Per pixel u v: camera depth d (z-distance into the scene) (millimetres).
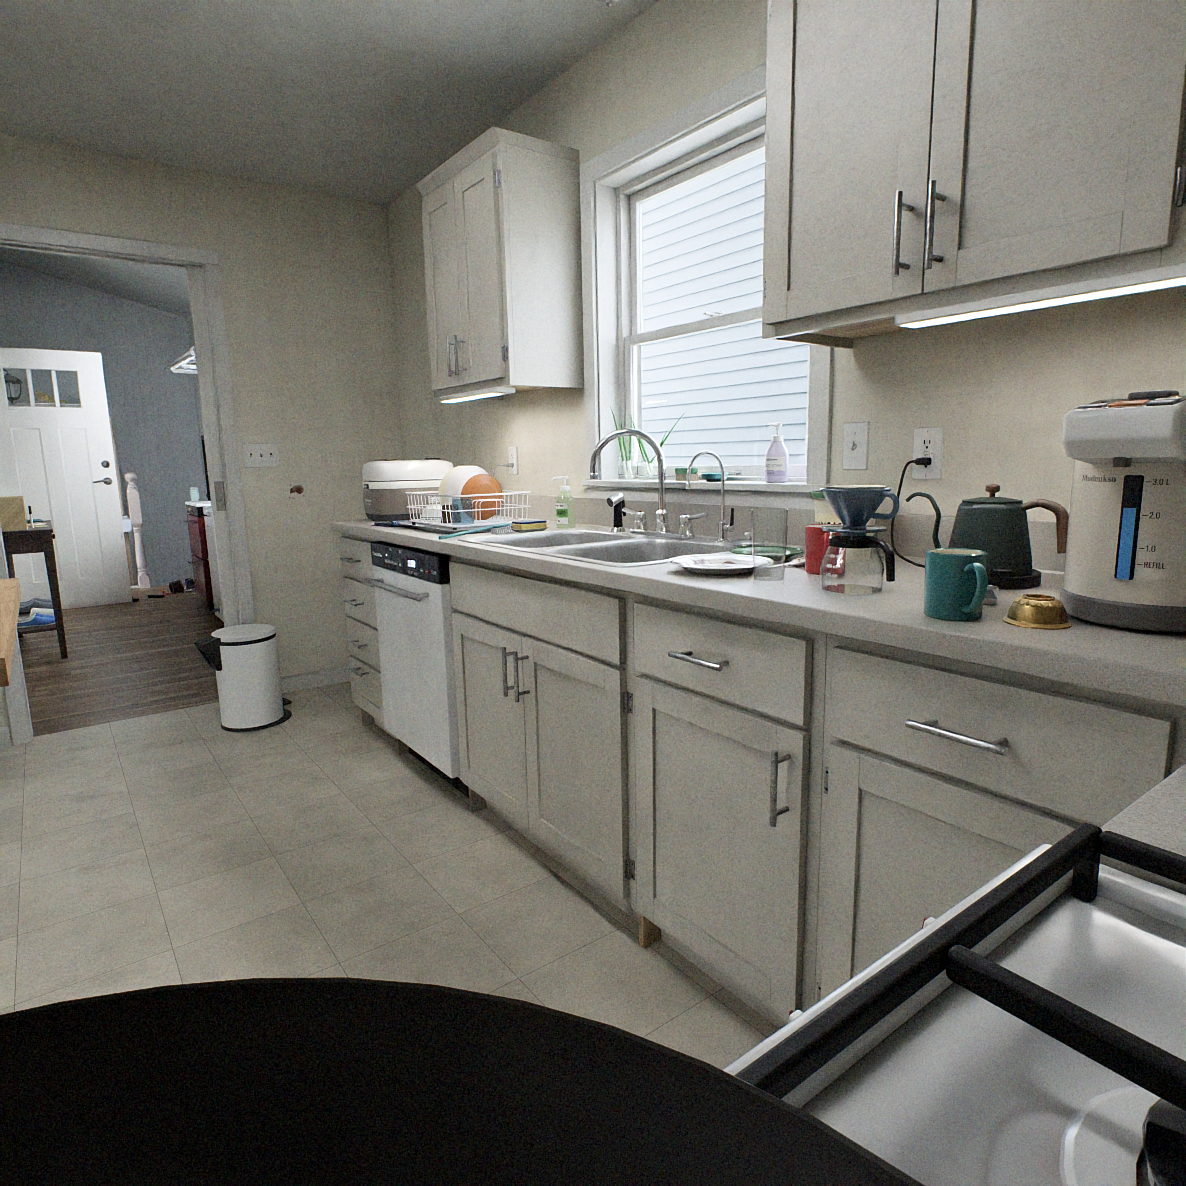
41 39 2278
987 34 1170
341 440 3828
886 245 1345
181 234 3302
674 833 1579
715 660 1407
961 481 1606
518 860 2175
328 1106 158
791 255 1511
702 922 1539
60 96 2629
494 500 2625
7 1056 156
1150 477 938
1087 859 430
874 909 1193
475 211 2494
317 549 3824
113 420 8351
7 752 3085
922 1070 319
